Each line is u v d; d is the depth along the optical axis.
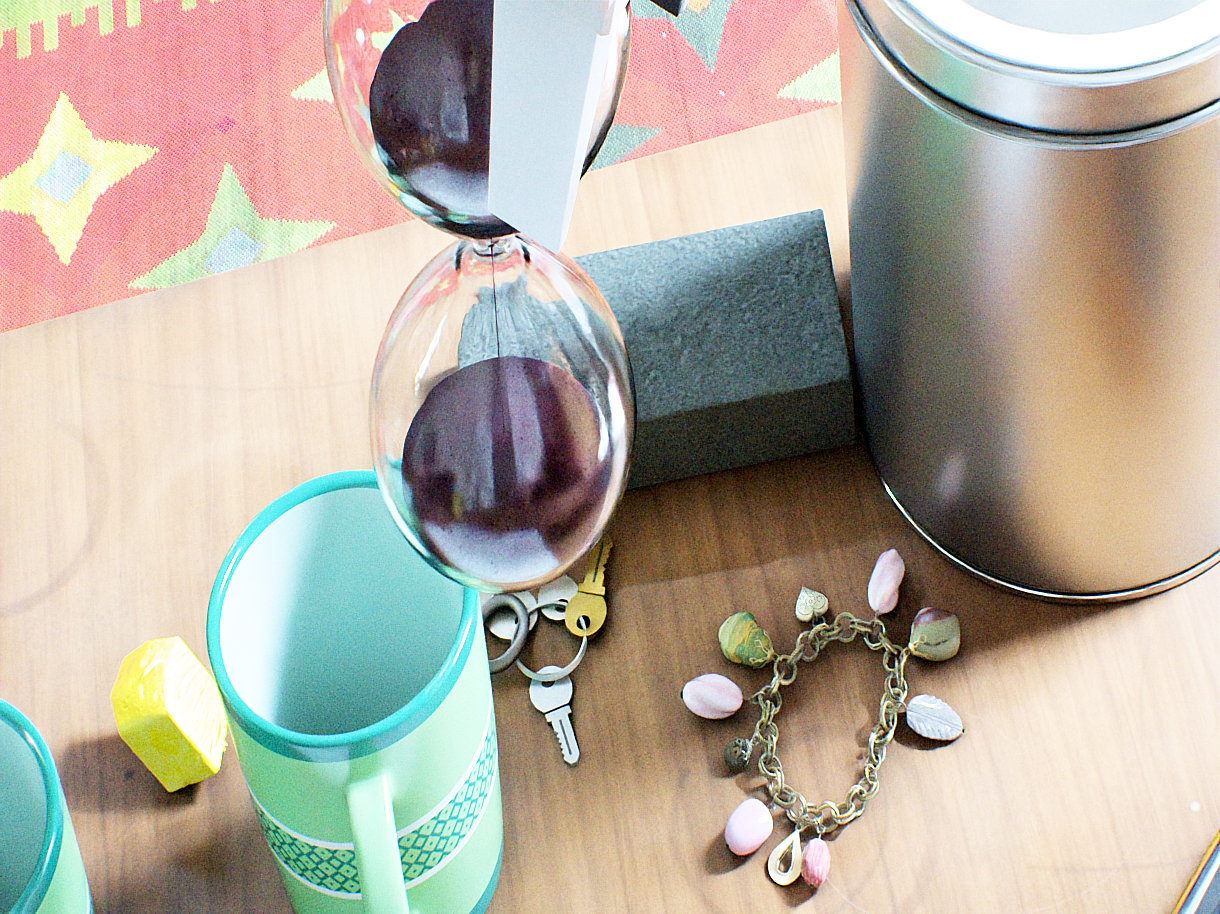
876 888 0.983
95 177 2.317
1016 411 0.985
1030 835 0.987
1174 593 1.035
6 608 1.095
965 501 1.026
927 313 0.985
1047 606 1.038
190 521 1.107
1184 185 0.920
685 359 1.081
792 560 1.063
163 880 1.019
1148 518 1.010
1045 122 0.909
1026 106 0.907
